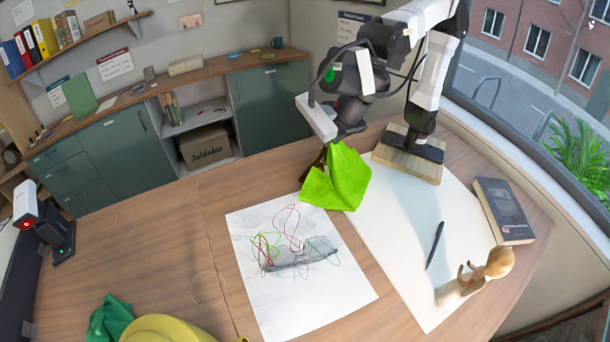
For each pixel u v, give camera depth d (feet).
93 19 2.659
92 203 4.409
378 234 1.475
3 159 2.423
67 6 2.308
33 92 2.805
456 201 1.646
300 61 5.039
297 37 5.467
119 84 4.348
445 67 1.445
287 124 6.076
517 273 1.101
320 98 5.550
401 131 2.282
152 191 1.767
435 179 1.765
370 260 1.339
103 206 4.660
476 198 1.654
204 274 1.259
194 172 5.774
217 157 6.008
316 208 1.652
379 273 1.270
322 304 1.145
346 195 1.659
